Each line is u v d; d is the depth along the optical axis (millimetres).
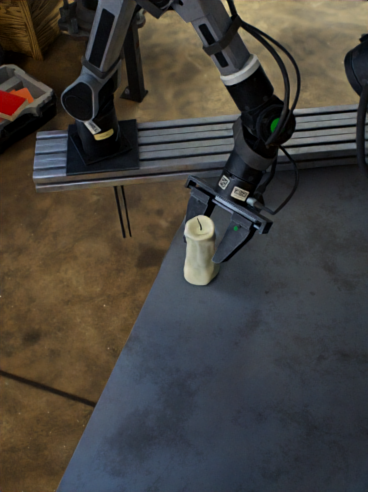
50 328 1930
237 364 890
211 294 966
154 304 957
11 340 1908
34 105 2445
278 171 1126
